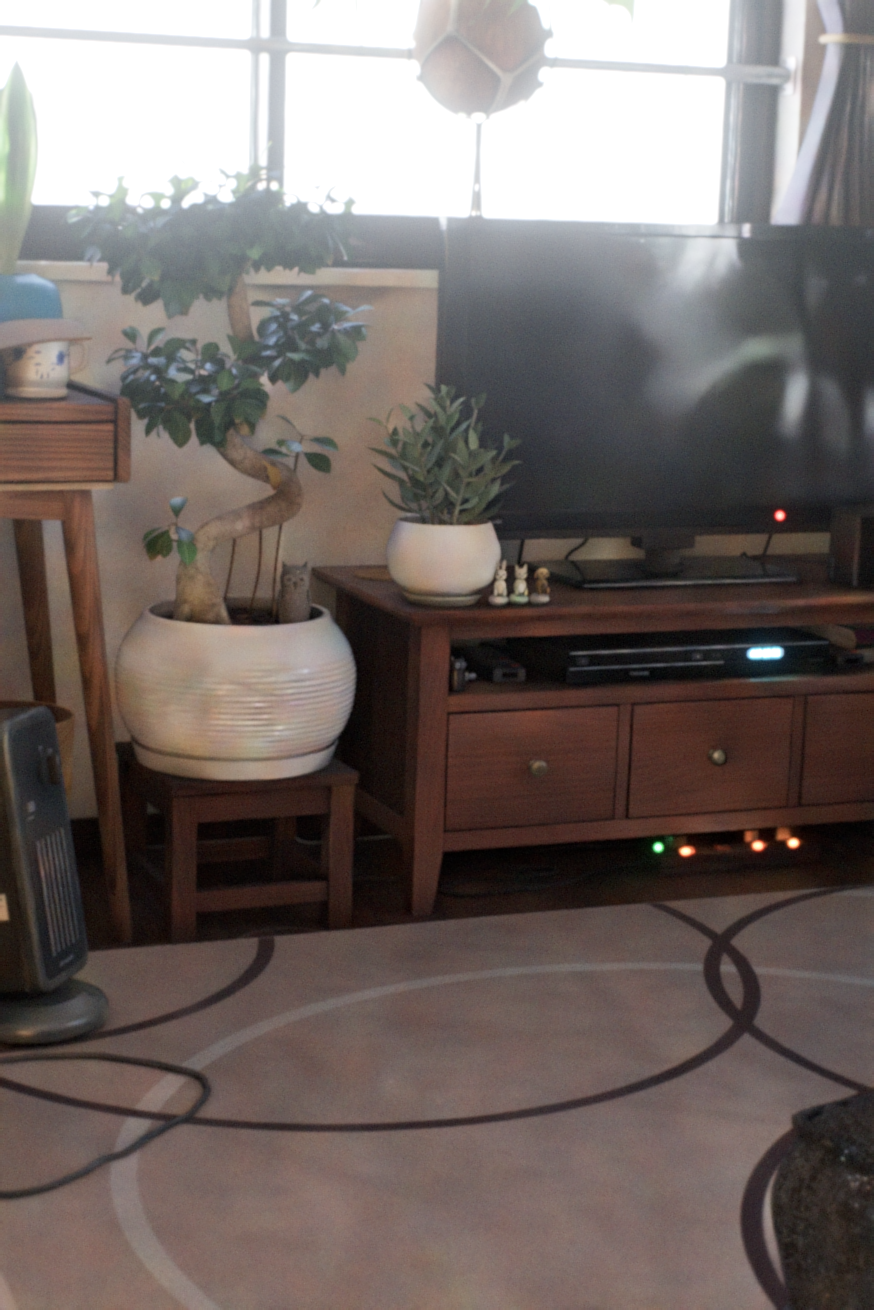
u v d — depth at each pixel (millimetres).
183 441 2988
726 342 3466
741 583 3493
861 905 3371
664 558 3519
